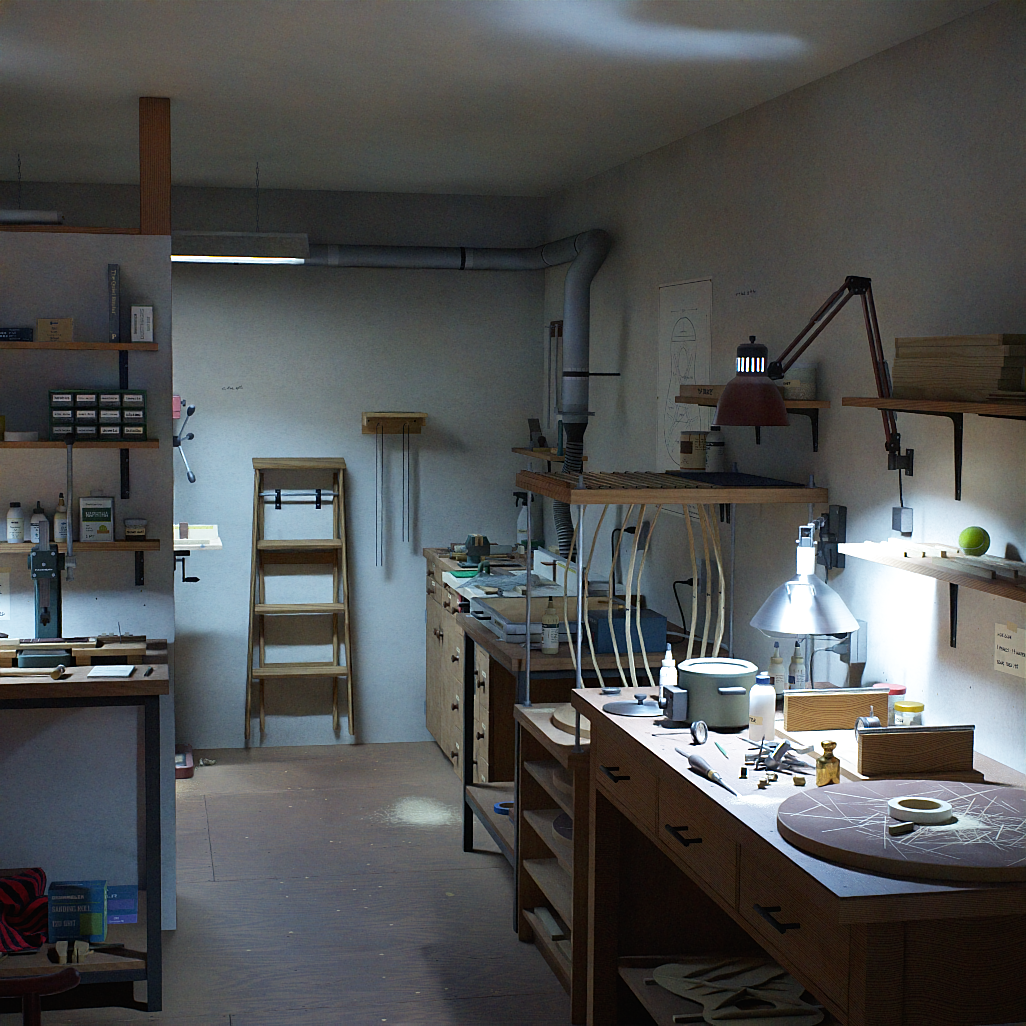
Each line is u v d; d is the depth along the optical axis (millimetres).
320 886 5781
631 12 3831
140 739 5254
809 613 4063
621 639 5346
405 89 4918
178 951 5125
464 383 7941
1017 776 3544
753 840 3108
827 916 2900
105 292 5121
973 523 3807
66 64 4562
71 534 4819
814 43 4173
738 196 5320
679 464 5938
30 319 5085
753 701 3819
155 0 3753
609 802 4444
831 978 2885
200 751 7790
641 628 5356
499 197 7900
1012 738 3642
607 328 6875
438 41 4192
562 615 5748
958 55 3860
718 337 5521
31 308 5083
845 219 4498
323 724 7945
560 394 7683
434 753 7794
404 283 7846
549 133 5806
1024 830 3044
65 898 4756
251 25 4017
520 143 6070
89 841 5250
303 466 7714
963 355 3529
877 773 3470
